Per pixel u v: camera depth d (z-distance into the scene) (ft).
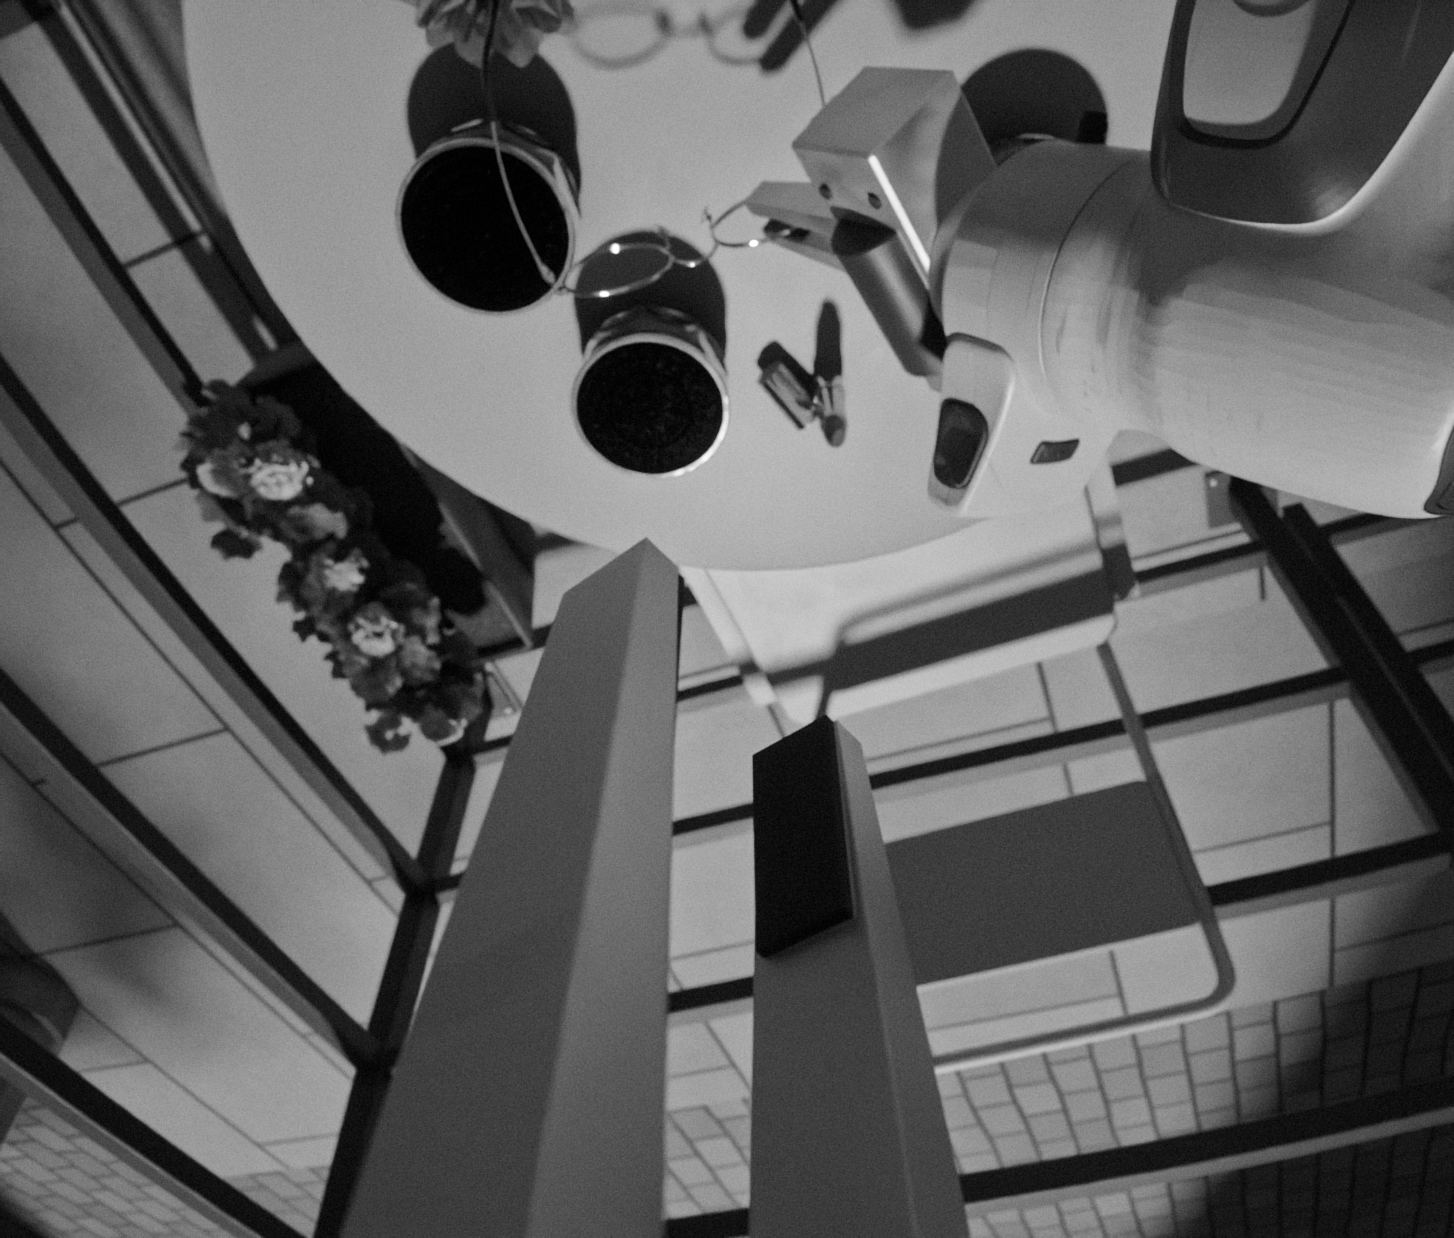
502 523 5.343
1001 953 3.374
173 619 3.969
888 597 3.687
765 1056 0.396
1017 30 1.788
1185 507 5.282
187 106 4.135
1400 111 0.823
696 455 2.077
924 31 1.791
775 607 3.715
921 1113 0.359
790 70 1.829
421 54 1.812
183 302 4.639
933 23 1.783
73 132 4.178
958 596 3.684
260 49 1.800
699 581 3.713
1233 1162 3.080
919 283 1.341
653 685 0.367
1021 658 3.858
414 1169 0.245
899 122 1.209
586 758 0.329
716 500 2.358
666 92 1.851
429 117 1.875
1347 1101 3.052
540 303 1.890
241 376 4.857
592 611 0.411
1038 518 3.486
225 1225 3.394
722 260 2.030
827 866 0.427
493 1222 0.216
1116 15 1.770
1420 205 0.831
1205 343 0.962
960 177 1.280
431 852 5.162
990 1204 3.221
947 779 4.496
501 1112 0.239
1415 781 3.719
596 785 0.313
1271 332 0.912
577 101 1.860
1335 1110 3.046
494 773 6.462
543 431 2.254
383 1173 0.251
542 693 0.387
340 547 4.391
